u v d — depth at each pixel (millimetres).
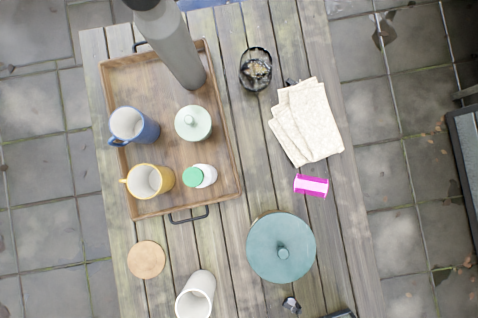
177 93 507
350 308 490
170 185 466
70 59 1282
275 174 504
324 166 504
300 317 491
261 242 421
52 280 1231
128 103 507
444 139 1241
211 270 497
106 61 484
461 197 1227
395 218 1225
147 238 501
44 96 1274
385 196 1228
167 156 501
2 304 1229
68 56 1285
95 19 1291
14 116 1271
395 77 1257
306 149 478
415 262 1214
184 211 503
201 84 495
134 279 498
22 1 1300
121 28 522
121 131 449
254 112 511
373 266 493
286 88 472
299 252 419
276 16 520
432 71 1256
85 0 1296
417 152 1240
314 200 501
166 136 503
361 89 1257
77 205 1251
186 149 501
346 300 491
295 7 520
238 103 512
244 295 494
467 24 1266
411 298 1205
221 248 499
